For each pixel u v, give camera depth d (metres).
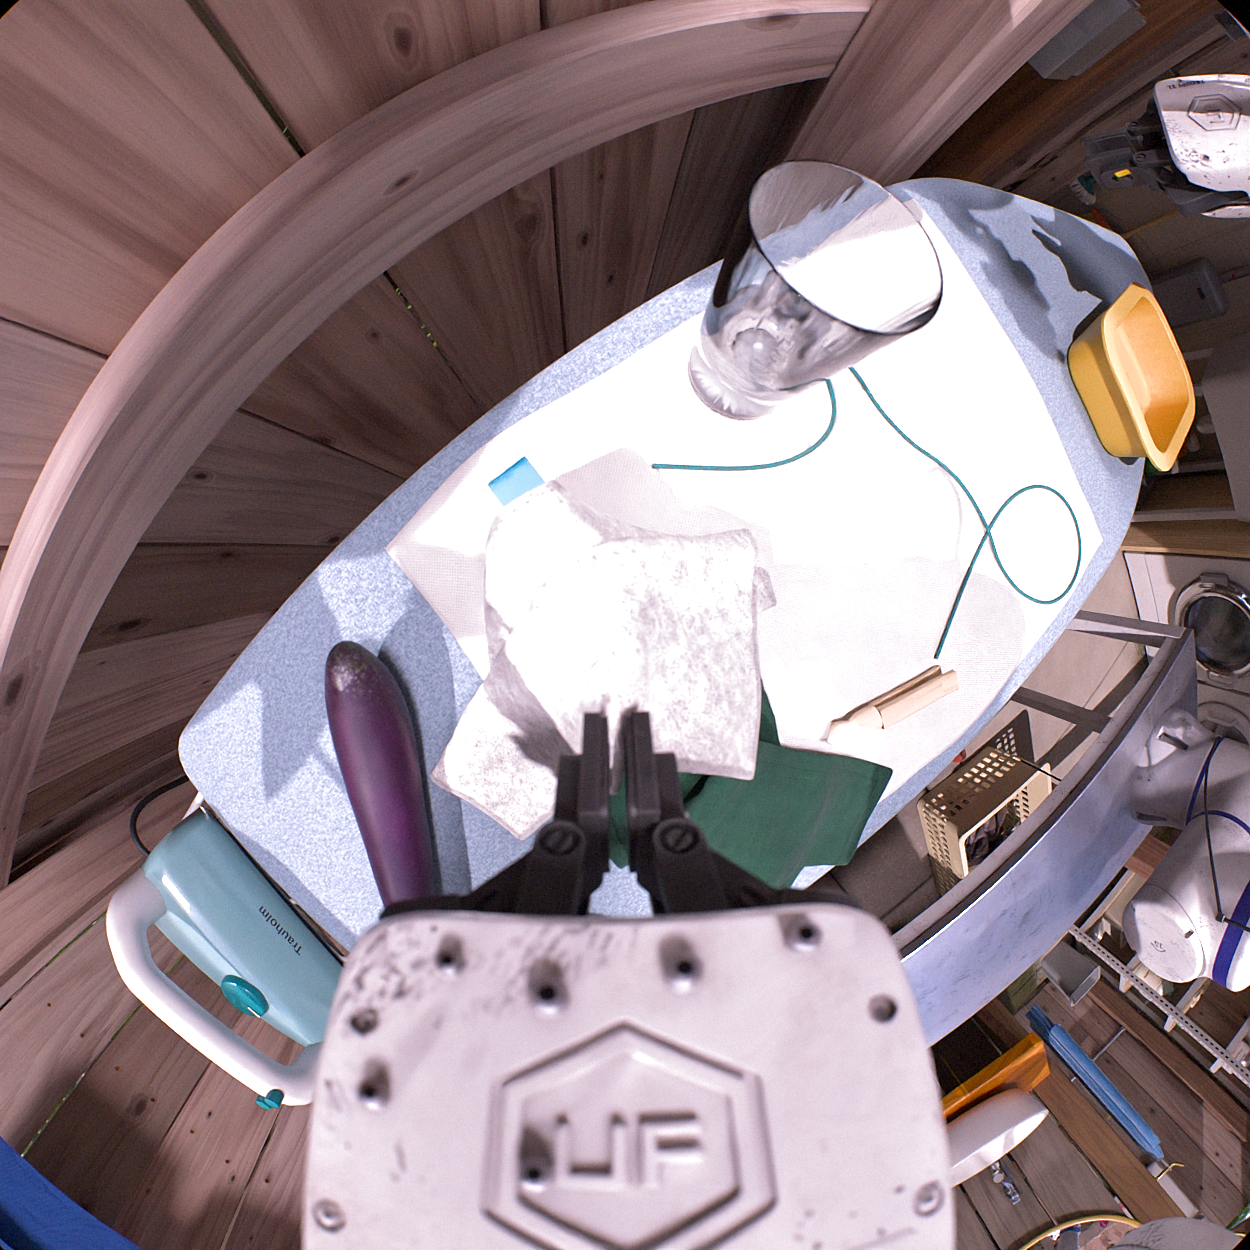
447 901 0.098
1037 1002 1.538
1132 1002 1.046
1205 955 0.193
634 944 0.070
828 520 0.271
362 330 0.293
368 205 0.159
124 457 0.163
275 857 0.279
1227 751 0.317
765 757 0.265
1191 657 0.445
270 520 0.422
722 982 0.064
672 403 0.256
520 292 0.395
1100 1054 0.990
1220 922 0.190
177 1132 0.251
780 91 0.246
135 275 0.111
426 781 0.277
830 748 0.292
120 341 0.132
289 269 0.161
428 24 0.092
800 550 0.272
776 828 0.262
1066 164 0.631
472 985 0.063
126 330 0.131
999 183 0.429
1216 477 0.900
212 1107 0.335
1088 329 0.249
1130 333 0.248
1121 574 1.268
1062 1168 0.342
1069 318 0.260
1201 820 0.303
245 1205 0.227
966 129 0.284
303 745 0.269
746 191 0.424
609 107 0.176
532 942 0.071
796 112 0.287
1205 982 0.703
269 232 0.133
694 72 0.167
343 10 0.063
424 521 0.255
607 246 0.404
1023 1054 0.546
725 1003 0.060
